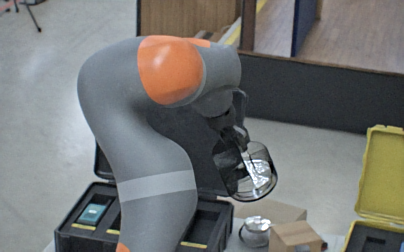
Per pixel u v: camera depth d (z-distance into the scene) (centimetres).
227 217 212.7
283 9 555.9
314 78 463.0
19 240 347.9
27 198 382.6
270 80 471.2
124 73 133.7
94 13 675.6
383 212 214.7
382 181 213.7
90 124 137.9
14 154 425.3
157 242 129.7
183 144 224.8
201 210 218.3
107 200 224.1
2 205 375.1
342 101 463.6
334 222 373.9
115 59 134.9
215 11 554.1
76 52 581.3
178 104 154.7
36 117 471.4
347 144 454.4
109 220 210.8
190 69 135.2
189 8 558.6
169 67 133.1
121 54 134.8
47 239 350.0
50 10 680.5
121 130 134.9
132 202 132.5
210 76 162.0
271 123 477.3
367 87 455.9
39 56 570.8
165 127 225.2
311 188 404.3
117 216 213.6
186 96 141.0
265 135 461.2
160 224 130.4
